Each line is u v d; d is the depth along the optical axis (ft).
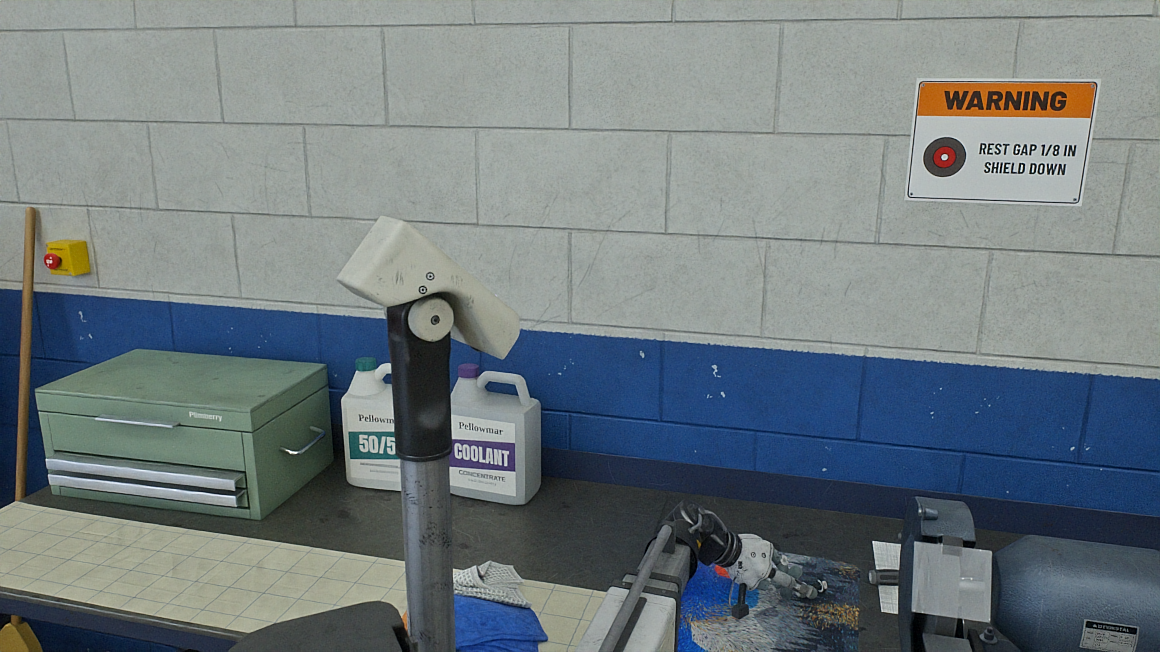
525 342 6.145
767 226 5.509
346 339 6.517
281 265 6.499
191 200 6.558
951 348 5.409
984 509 5.583
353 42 5.909
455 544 5.380
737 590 4.899
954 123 5.077
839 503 5.823
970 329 5.351
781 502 5.927
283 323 6.625
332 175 6.203
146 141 6.529
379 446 5.999
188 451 5.640
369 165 6.109
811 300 5.556
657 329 5.870
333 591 4.858
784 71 5.251
